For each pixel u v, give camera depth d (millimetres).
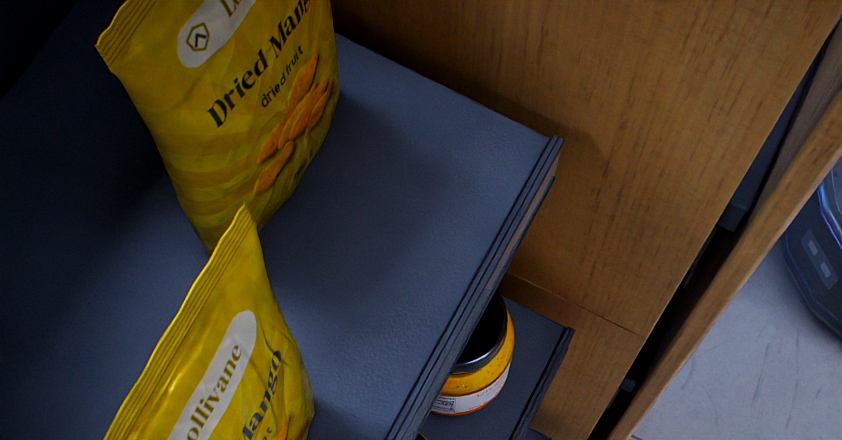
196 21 324
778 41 389
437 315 451
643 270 601
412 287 453
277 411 344
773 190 478
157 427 279
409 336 446
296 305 443
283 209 455
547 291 688
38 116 452
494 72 489
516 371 666
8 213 437
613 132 490
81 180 446
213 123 355
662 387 749
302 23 378
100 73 462
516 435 648
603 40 433
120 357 426
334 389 435
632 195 533
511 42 462
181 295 437
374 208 461
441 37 483
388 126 474
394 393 438
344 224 457
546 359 671
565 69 463
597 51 442
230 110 361
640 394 781
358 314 446
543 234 616
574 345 751
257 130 381
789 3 370
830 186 1559
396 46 506
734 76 418
